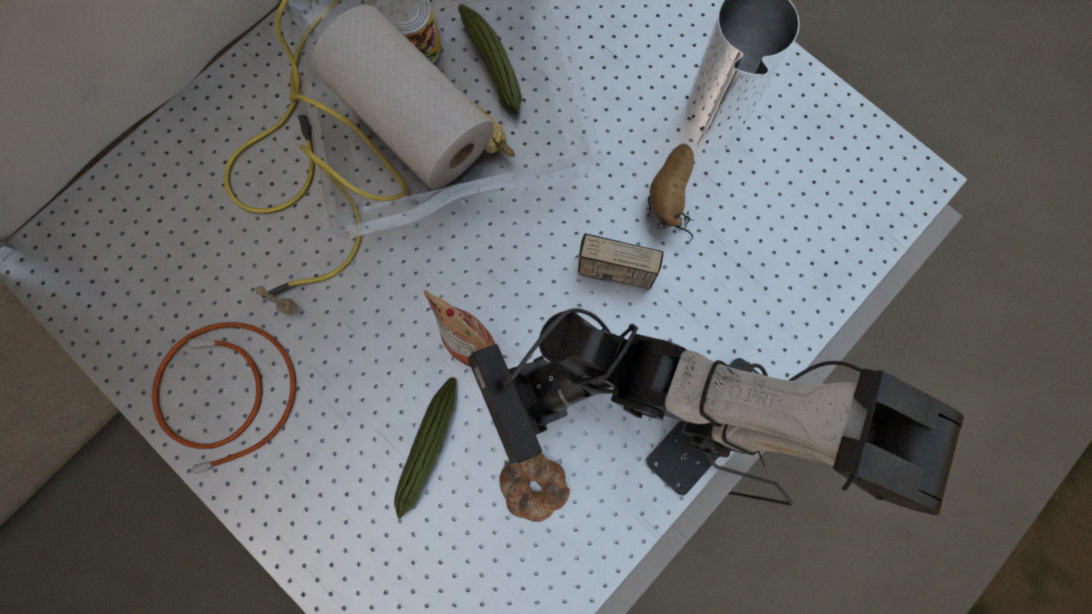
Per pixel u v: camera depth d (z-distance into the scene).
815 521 1.636
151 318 0.998
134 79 0.993
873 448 0.567
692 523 0.940
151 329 0.987
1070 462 1.672
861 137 1.065
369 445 0.955
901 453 0.603
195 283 1.003
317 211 1.029
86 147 1.021
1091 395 1.709
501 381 0.718
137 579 1.591
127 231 1.019
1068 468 1.669
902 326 1.742
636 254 0.927
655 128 1.064
